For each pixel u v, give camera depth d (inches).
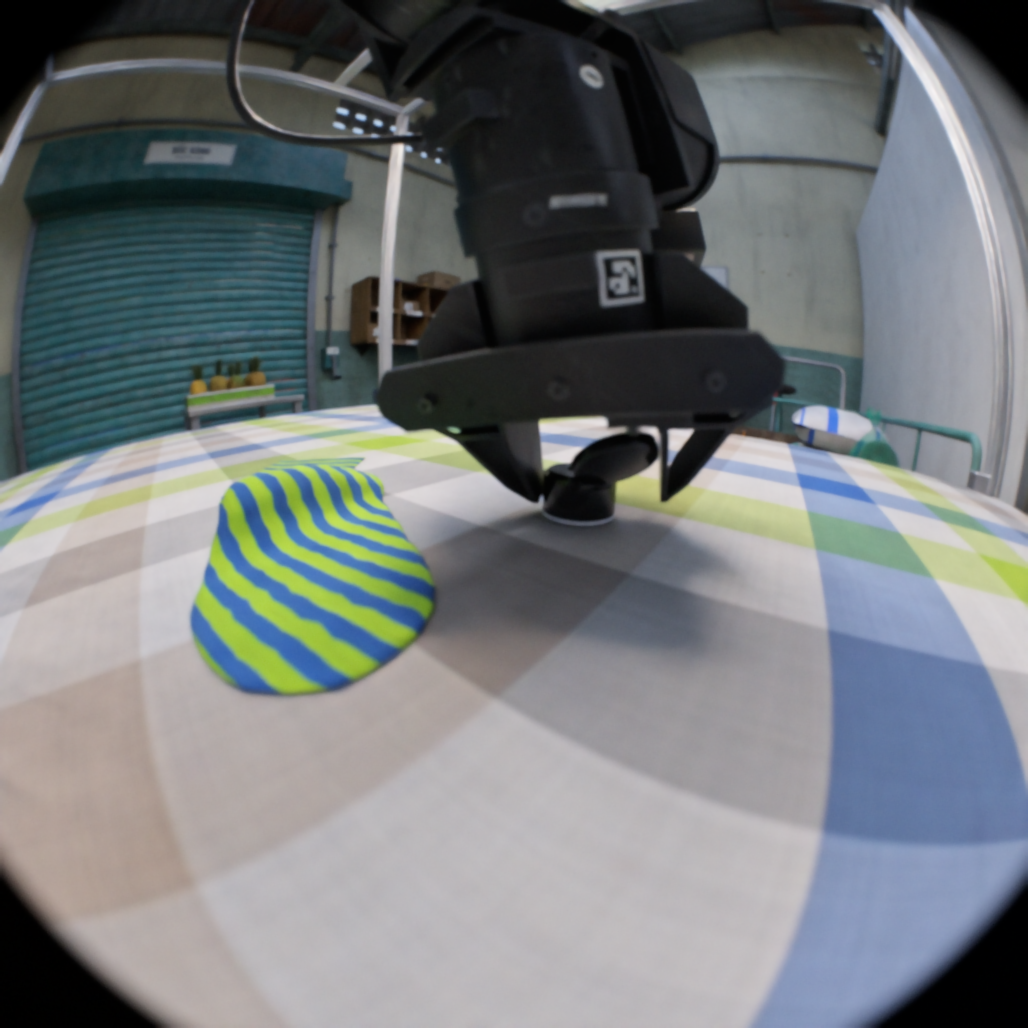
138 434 58.81
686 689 2.60
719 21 40.94
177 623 2.83
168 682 2.05
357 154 82.69
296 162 60.37
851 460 14.69
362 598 3.68
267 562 4.25
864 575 3.98
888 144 21.72
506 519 6.34
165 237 48.70
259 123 2.53
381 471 9.51
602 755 2.07
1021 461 11.42
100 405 48.29
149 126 26.94
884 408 56.31
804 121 53.15
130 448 17.24
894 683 2.00
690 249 5.77
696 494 7.95
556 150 2.55
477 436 5.67
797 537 5.48
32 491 6.94
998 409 7.78
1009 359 6.34
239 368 65.36
